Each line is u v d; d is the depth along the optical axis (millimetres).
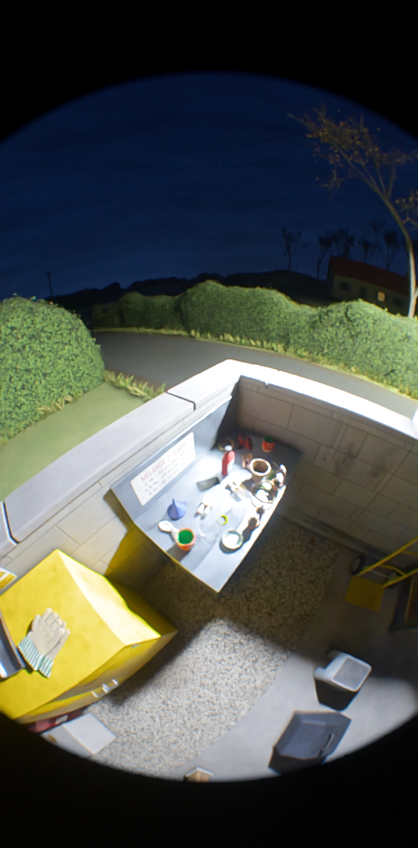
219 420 1278
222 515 939
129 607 702
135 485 840
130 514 870
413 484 815
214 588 659
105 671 279
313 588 1183
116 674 375
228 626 1018
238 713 394
